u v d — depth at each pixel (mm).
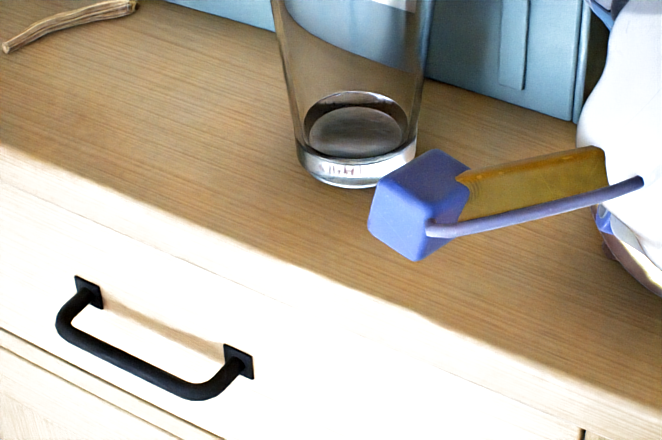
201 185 661
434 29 700
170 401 768
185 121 700
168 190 658
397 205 339
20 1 797
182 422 775
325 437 704
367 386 659
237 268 636
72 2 794
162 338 734
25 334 818
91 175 669
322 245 626
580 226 631
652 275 560
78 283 745
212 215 644
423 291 601
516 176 344
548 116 696
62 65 743
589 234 626
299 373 683
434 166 348
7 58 751
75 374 812
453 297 598
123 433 822
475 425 631
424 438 659
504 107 702
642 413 546
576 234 627
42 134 696
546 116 696
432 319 589
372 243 626
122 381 785
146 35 763
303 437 715
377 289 603
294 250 624
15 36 756
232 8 764
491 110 700
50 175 677
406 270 612
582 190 345
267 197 652
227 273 642
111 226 673
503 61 685
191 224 641
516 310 591
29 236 750
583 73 668
